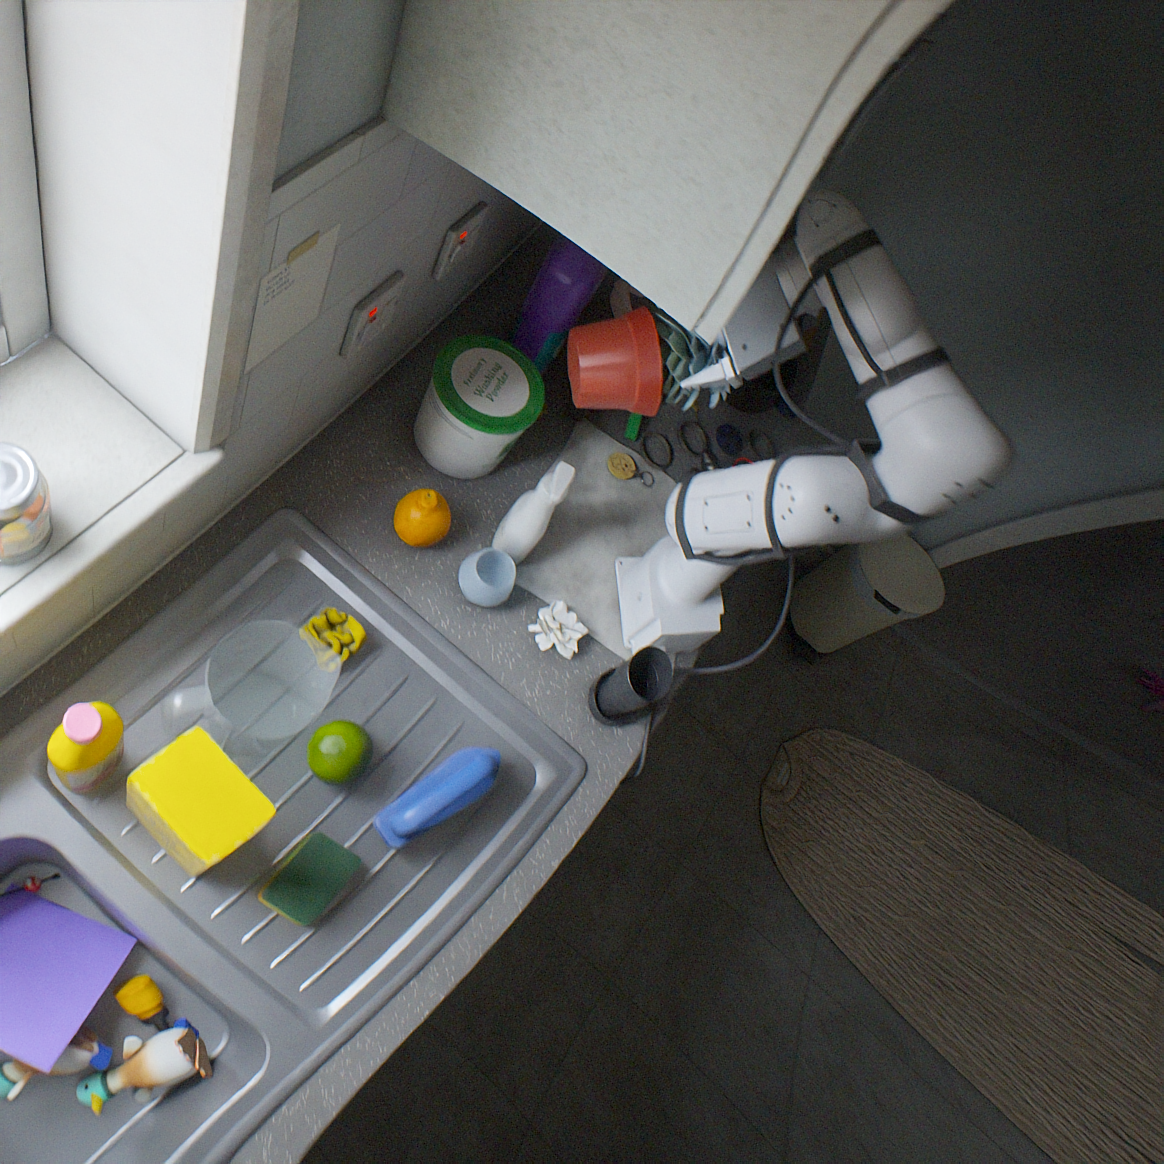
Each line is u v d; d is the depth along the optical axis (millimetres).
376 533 1021
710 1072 1197
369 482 1064
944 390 476
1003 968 1308
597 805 788
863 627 1539
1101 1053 1260
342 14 545
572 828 775
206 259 633
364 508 1042
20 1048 676
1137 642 1729
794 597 1775
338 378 1033
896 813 1453
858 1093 1197
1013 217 1143
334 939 725
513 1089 1184
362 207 755
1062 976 1311
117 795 834
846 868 1387
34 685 905
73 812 818
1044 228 1125
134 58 559
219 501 1002
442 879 759
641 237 542
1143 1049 1271
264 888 750
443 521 966
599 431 1108
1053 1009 1284
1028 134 1082
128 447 843
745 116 418
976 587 1808
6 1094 712
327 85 591
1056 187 1093
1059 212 1105
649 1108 1167
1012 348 1235
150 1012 778
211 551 1008
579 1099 1173
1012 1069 1232
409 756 853
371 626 951
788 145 400
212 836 632
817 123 375
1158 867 1438
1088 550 1890
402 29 610
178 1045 710
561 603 934
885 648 1704
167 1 501
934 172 1192
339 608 966
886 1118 1184
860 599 1512
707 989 1269
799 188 409
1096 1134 1203
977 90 1095
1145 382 1153
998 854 1416
